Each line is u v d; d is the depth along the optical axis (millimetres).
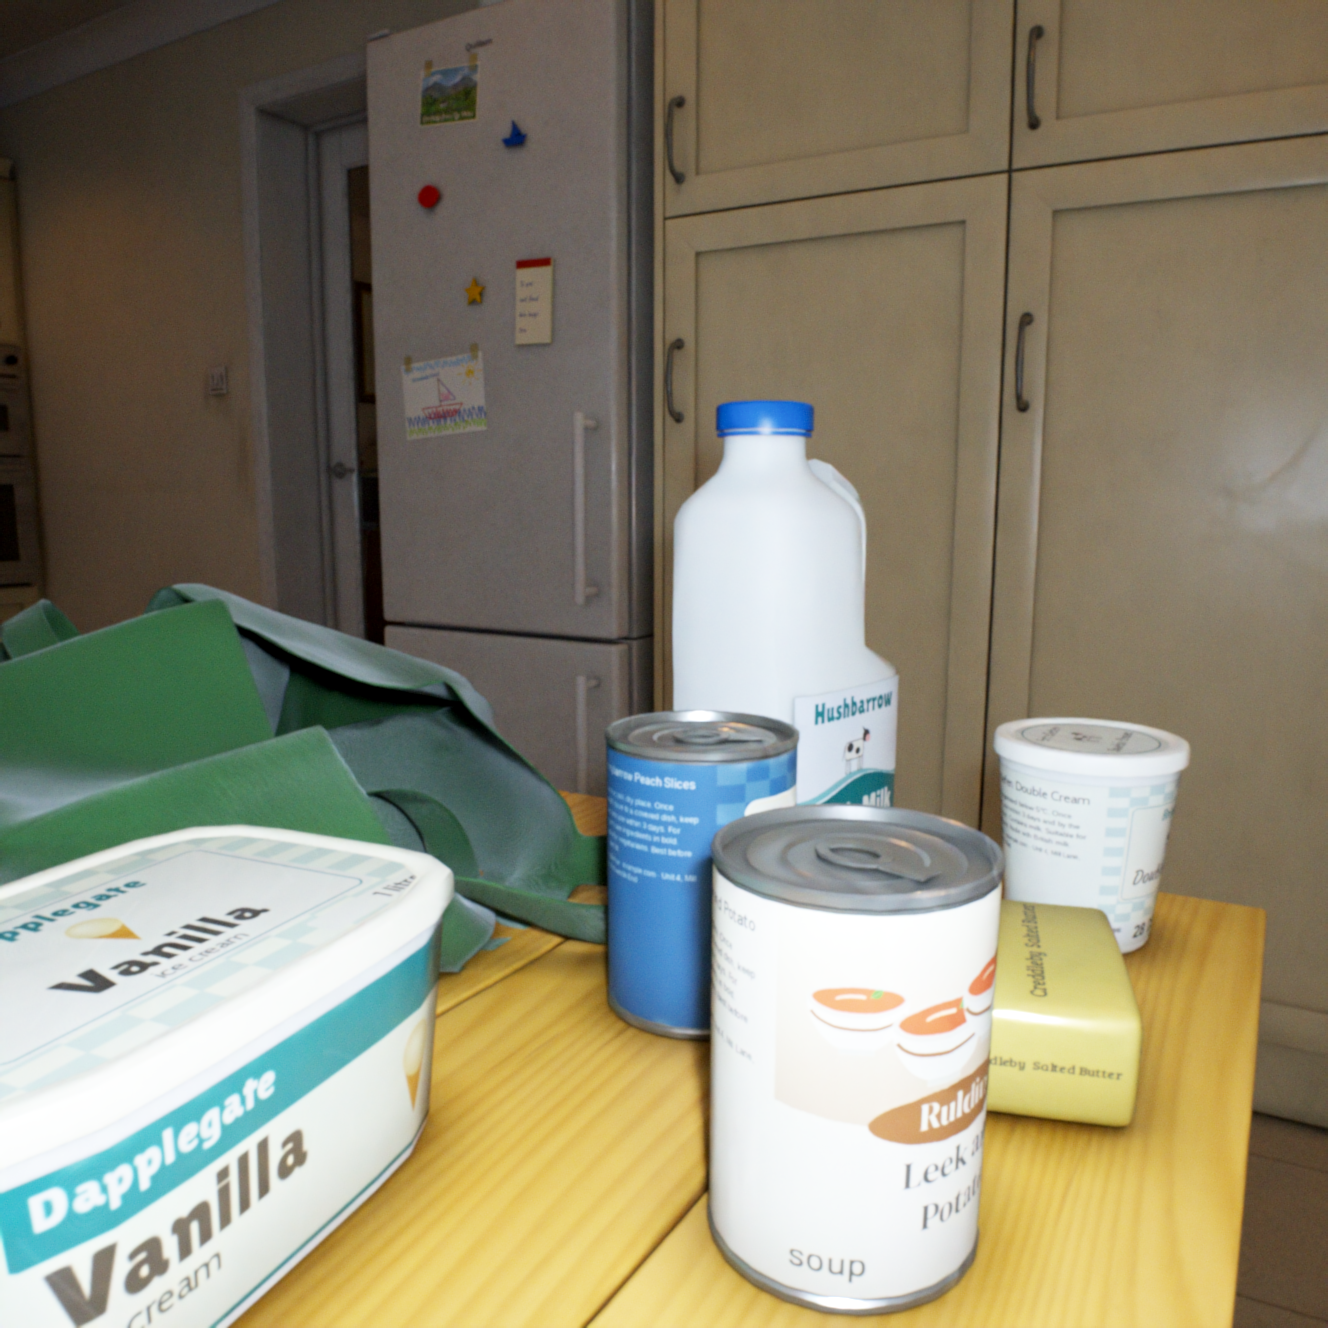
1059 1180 309
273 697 656
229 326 3342
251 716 525
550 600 2024
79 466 3862
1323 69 1349
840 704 490
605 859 534
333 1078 272
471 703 568
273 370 3298
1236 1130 332
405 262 2087
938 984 245
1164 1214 292
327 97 3063
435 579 2163
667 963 389
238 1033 234
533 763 2102
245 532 3437
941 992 246
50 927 280
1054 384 1582
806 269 1750
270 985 246
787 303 1776
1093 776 441
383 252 2112
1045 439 1600
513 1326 253
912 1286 258
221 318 3356
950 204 1611
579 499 1887
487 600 2102
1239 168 1410
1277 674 1485
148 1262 221
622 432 1918
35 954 263
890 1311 257
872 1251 254
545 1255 278
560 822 552
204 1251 236
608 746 403
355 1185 289
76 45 3482
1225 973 444
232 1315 248
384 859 336
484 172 1961
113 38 3405
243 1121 242
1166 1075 365
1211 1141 326
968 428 1648
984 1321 254
